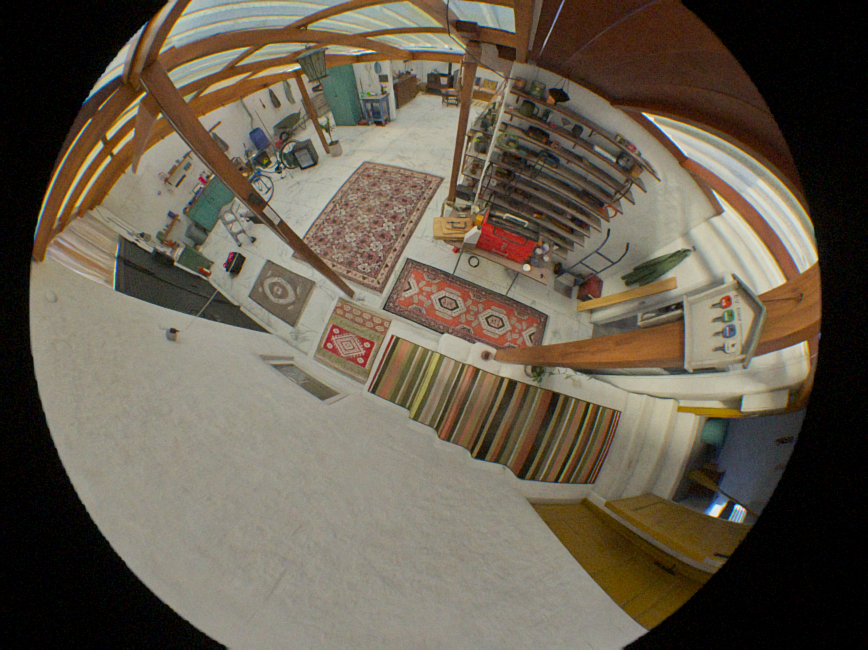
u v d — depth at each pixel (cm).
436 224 181.8
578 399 103.7
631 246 150.9
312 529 28.8
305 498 39.7
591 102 64.1
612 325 234.5
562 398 104.4
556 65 49.8
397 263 257.8
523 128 114.1
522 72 69.9
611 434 93.7
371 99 286.6
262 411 72.7
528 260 180.1
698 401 46.5
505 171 155.4
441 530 45.6
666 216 92.3
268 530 20.4
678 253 92.8
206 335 95.7
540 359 82.7
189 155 157.7
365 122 363.1
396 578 20.7
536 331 233.0
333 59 110.1
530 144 125.0
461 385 143.2
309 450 66.9
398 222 275.1
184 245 188.8
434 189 294.1
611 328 233.3
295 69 136.6
